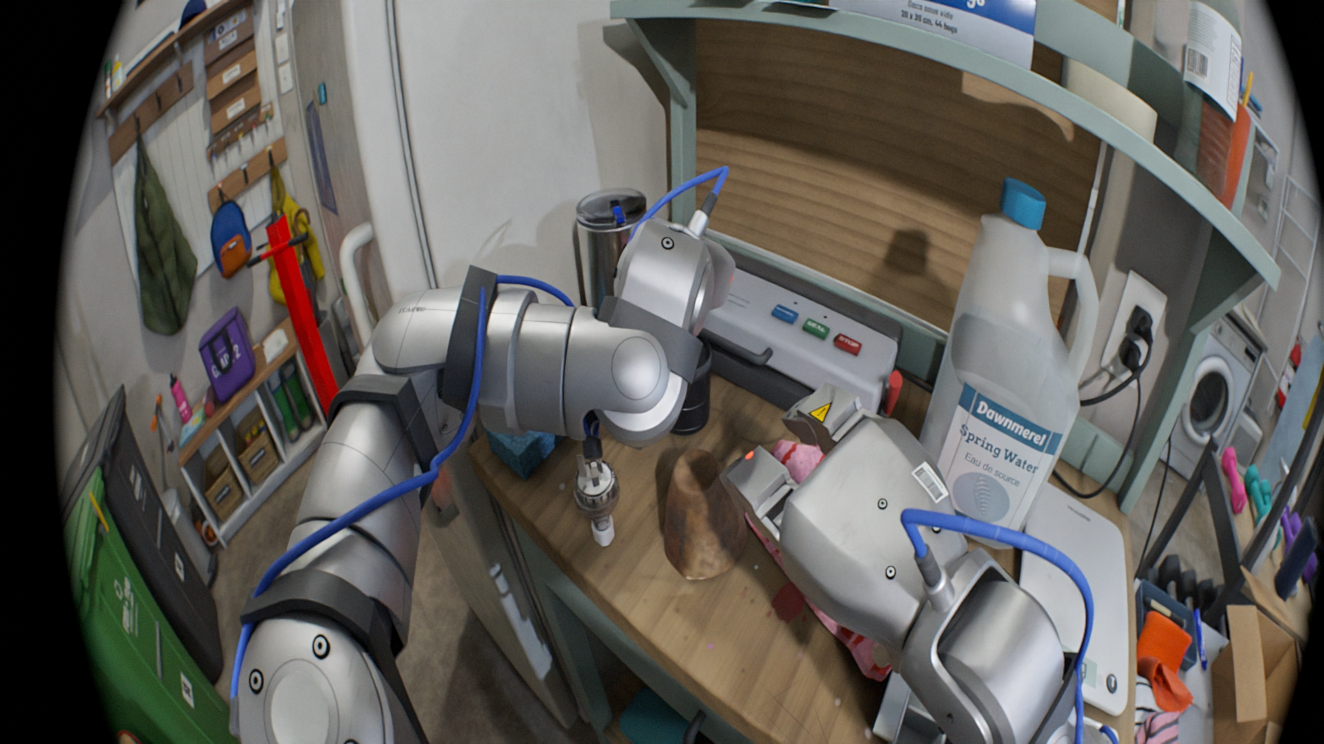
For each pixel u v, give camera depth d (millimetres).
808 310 550
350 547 140
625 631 393
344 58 285
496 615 816
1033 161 473
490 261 505
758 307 552
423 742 155
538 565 537
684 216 711
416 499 191
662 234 251
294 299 1066
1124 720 238
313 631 109
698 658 351
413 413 204
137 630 351
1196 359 274
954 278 625
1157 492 1464
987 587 162
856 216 694
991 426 349
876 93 588
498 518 641
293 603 108
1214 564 1063
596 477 379
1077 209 450
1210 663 315
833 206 712
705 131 801
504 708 1106
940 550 176
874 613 178
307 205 1626
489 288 235
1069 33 290
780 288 583
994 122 491
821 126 666
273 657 93
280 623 103
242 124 1132
